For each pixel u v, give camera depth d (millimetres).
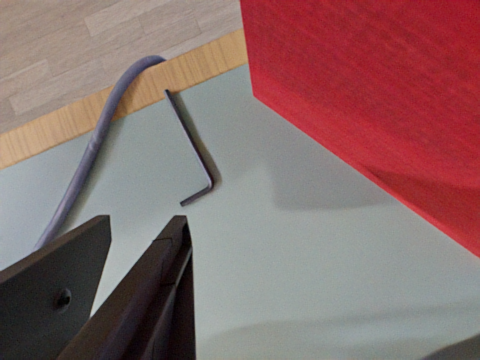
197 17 935
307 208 192
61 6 966
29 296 63
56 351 73
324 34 74
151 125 198
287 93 138
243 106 194
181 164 197
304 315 194
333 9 63
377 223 189
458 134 75
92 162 198
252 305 196
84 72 965
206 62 195
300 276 194
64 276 76
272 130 193
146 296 64
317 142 191
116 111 200
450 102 65
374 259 190
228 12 928
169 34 943
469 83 57
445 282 187
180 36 940
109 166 201
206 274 198
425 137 88
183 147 197
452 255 187
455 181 102
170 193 198
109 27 956
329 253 192
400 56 63
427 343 189
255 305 196
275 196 194
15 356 60
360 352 192
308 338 194
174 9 940
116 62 957
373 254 190
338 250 192
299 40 85
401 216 188
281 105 165
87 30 961
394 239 189
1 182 207
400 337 190
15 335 60
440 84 62
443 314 188
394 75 70
